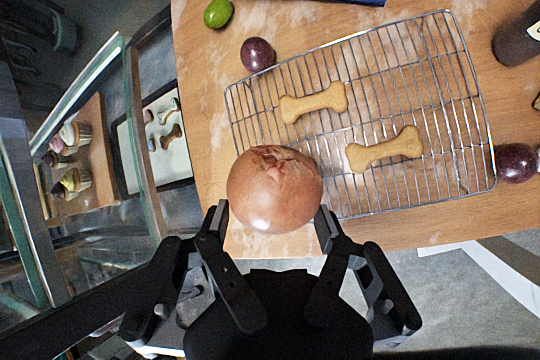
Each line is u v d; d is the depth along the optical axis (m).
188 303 1.813
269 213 0.121
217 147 0.368
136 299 0.071
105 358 1.284
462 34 0.216
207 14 0.291
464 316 1.007
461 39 0.198
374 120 0.251
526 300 0.374
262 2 0.303
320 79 0.264
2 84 0.159
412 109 0.256
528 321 0.876
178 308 1.891
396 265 1.126
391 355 1.196
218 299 0.082
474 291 0.977
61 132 0.290
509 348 0.922
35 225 0.166
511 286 0.424
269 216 0.122
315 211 0.141
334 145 0.298
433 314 1.075
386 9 0.245
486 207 0.236
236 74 0.336
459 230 0.252
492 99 0.216
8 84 0.162
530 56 0.174
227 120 0.354
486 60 0.211
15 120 0.162
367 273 0.126
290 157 0.128
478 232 0.243
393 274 0.104
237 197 0.125
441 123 0.245
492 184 0.230
